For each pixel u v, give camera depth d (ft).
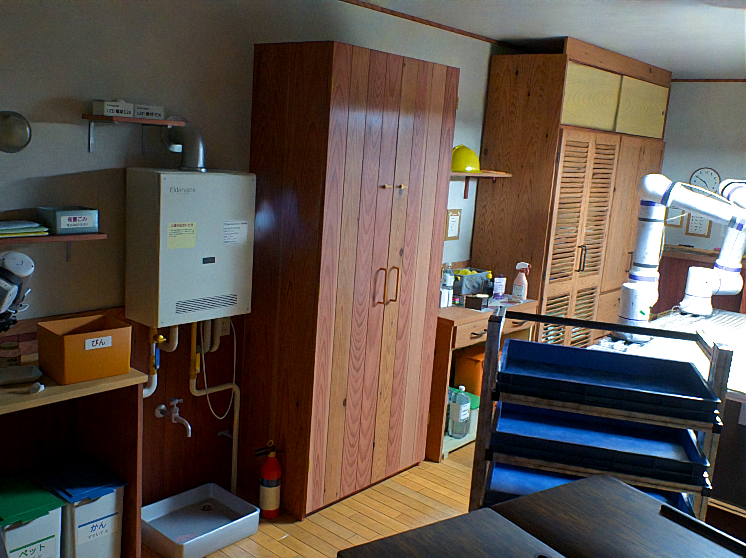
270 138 10.528
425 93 11.188
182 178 9.063
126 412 8.649
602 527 5.019
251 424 11.454
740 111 18.781
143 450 10.338
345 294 10.618
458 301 14.004
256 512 10.392
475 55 14.750
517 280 14.776
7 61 8.080
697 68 17.294
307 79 9.929
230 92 10.402
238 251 9.941
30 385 7.779
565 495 5.451
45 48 8.363
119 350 8.219
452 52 14.157
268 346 11.003
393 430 12.140
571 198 15.430
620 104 16.271
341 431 11.111
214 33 10.027
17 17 8.077
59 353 7.774
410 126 11.057
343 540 10.466
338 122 9.882
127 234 9.399
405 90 10.819
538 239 14.769
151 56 9.378
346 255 10.483
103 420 9.031
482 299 13.525
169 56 9.572
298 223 10.317
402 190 11.186
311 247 10.192
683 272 20.075
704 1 9.038
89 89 8.839
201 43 9.901
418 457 12.862
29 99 8.330
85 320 8.540
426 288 12.129
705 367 11.701
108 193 9.267
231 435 11.275
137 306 9.408
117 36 8.987
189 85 9.876
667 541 4.897
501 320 7.368
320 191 9.972
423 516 11.308
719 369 6.902
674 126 19.884
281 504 11.161
